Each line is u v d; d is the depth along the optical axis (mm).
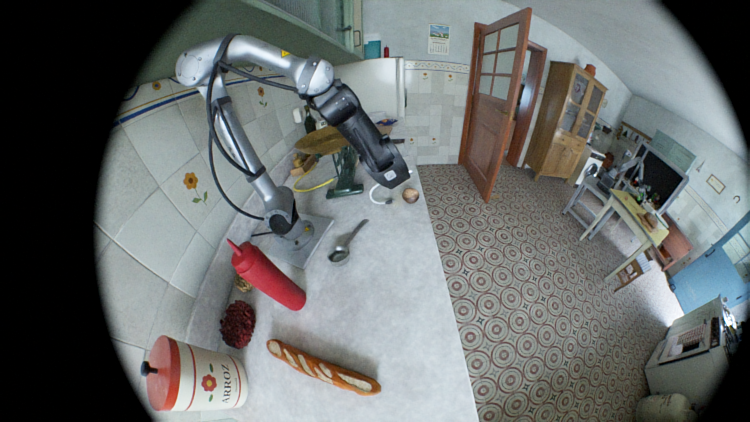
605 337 830
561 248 1508
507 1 603
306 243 372
